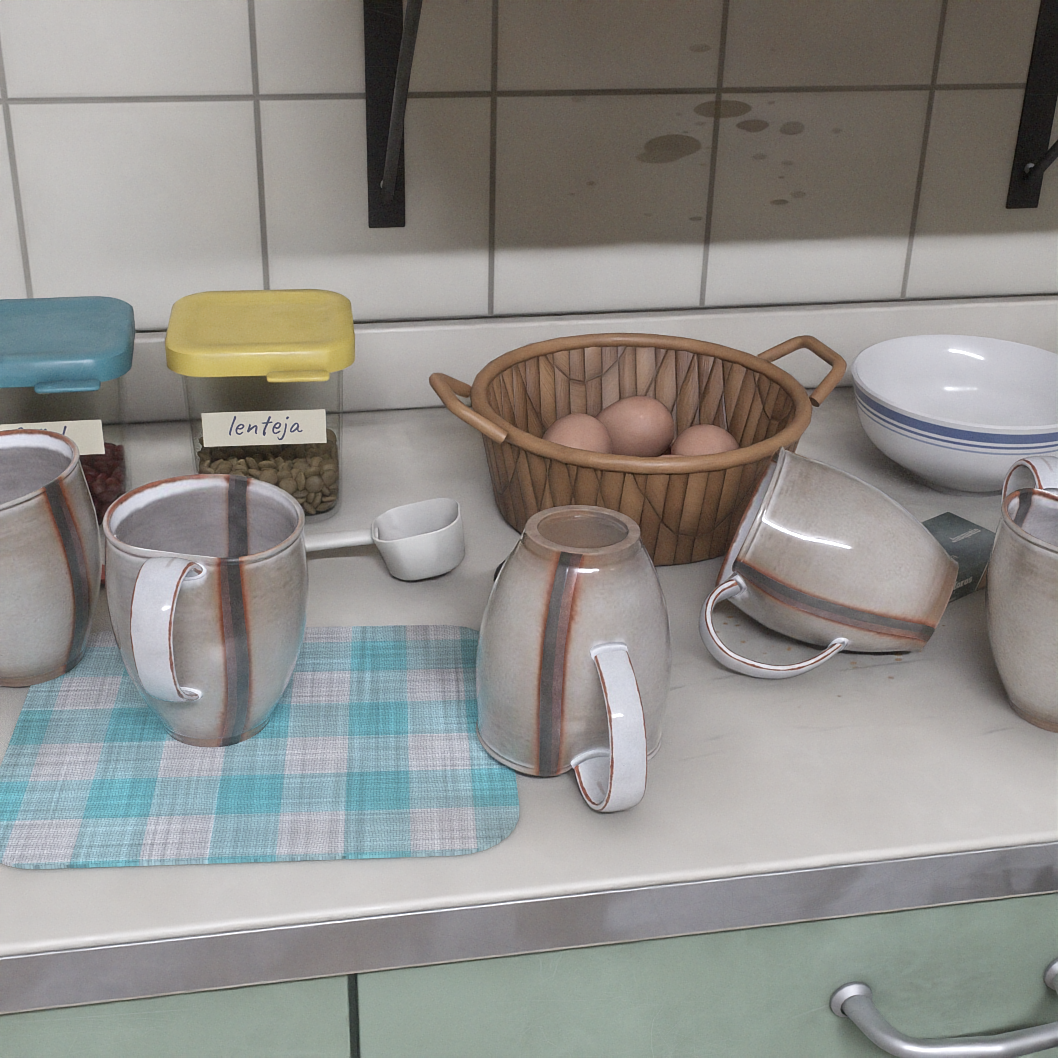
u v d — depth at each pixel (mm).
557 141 1003
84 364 821
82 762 686
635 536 664
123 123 947
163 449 991
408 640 785
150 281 995
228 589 645
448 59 966
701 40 991
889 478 978
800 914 653
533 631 654
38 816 652
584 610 648
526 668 658
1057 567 676
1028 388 1009
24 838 639
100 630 791
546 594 651
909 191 1066
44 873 623
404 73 855
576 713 658
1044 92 1049
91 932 593
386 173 961
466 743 706
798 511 745
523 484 863
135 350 1002
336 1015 675
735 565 755
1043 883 672
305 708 728
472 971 678
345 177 988
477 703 698
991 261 1102
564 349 979
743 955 704
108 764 686
